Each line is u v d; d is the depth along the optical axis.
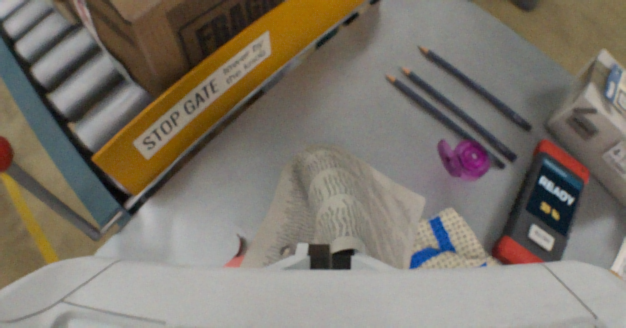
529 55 0.459
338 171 0.247
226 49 0.322
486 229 0.361
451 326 0.083
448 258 0.325
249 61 0.364
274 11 0.339
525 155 0.396
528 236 0.333
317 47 0.760
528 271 0.107
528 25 1.588
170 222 0.355
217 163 0.381
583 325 0.079
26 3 0.440
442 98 0.413
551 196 0.352
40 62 0.401
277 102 0.411
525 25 1.586
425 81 0.430
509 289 0.098
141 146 0.314
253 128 0.398
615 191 0.371
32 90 0.368
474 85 0.424
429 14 0.477
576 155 0.393
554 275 0.103
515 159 0.387
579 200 0.353
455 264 0.319
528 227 0.339
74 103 0.395
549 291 0.094
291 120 0.403
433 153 0.393
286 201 0.342
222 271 0.114
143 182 0.352
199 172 0.376
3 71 0.375
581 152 0.384
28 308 0.078
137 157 0.319
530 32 1.569
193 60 0.310
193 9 0.267
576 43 1.570
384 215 0.314
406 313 0.090
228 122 0.862
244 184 0.373
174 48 0.282
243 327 0.084
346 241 0.158
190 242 0.348
